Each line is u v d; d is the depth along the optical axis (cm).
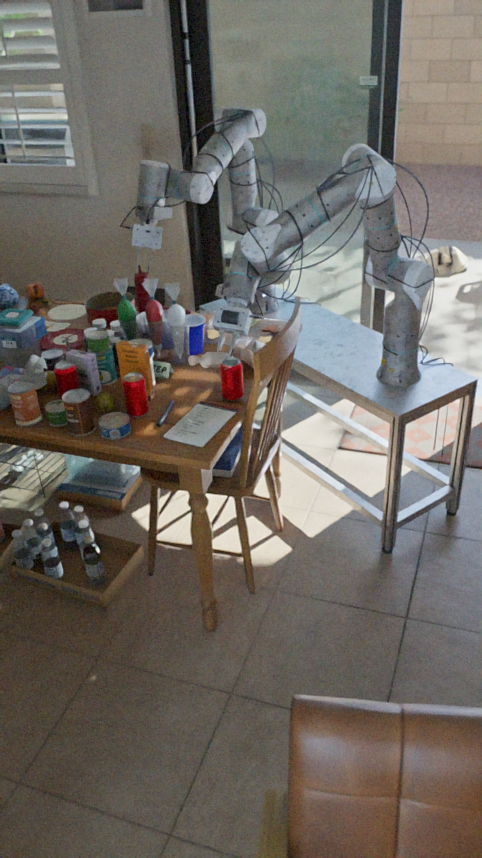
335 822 121.8
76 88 338.7
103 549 276.4
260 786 193.2
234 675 224.6
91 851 180.4
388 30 291.8
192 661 229.9
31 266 406.9
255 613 245.9
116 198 366.7
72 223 383.1
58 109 346.4
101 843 182.0
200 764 199.5
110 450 200.7
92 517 293.7
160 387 226.8
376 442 306.0
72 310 282.5
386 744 118.6
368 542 273.2
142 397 208.4
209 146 255.8
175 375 233.1
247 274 221.1
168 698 218.5
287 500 297.1
